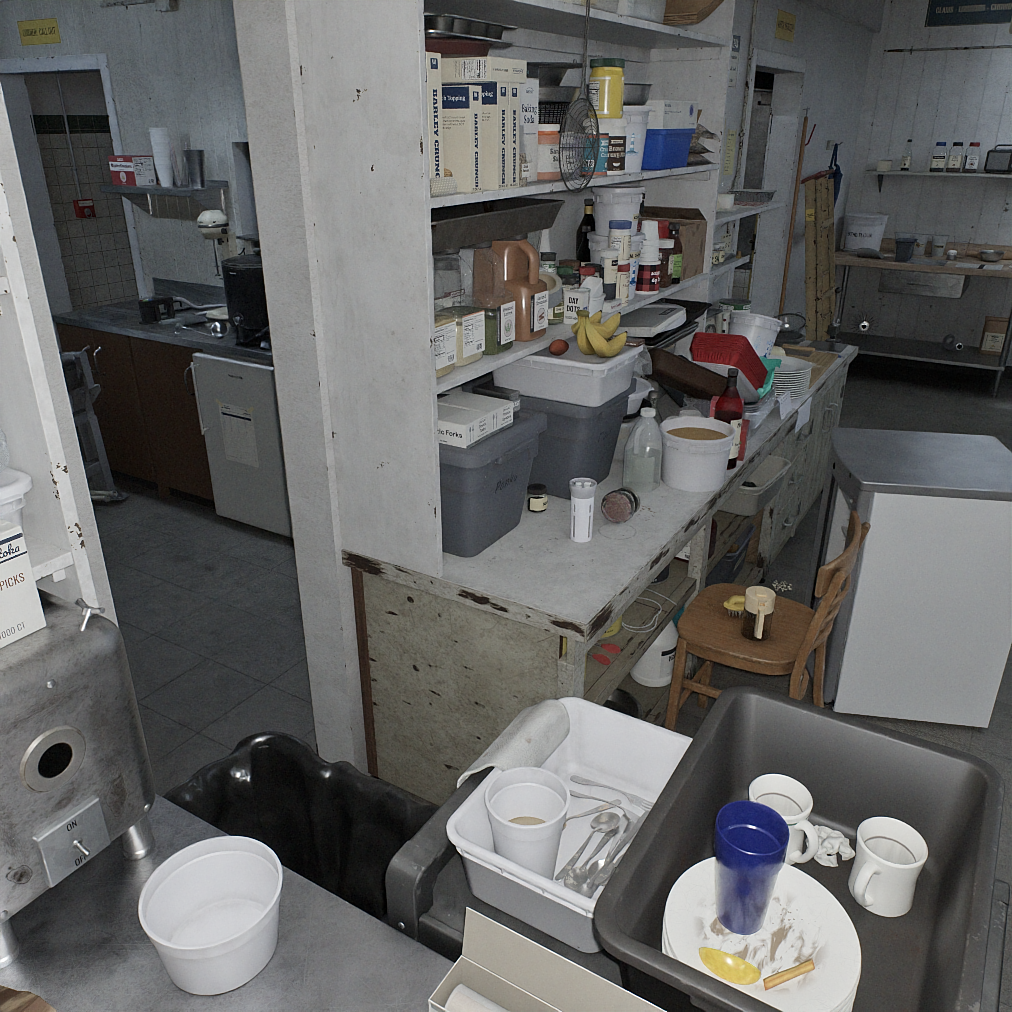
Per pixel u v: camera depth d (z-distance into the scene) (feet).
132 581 12.052
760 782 4.111
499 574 6.913
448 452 6.580
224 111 13.555
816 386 11.782
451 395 7.303
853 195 21.815
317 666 7.968
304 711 9.400
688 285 10.329
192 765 8.614
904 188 21.173
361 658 7.780
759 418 9.634
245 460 12.898
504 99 6.230
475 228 6.440
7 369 3.604
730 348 9.356
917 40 19.987
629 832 4.169
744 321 10.359
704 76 10.088
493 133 6.268
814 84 16.963
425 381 6.216
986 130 19.901
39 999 3.258
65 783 3.583
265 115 6.025
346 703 7.934
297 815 5.523
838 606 7.681
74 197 18.239
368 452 6.768
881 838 3.902
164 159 13.972
